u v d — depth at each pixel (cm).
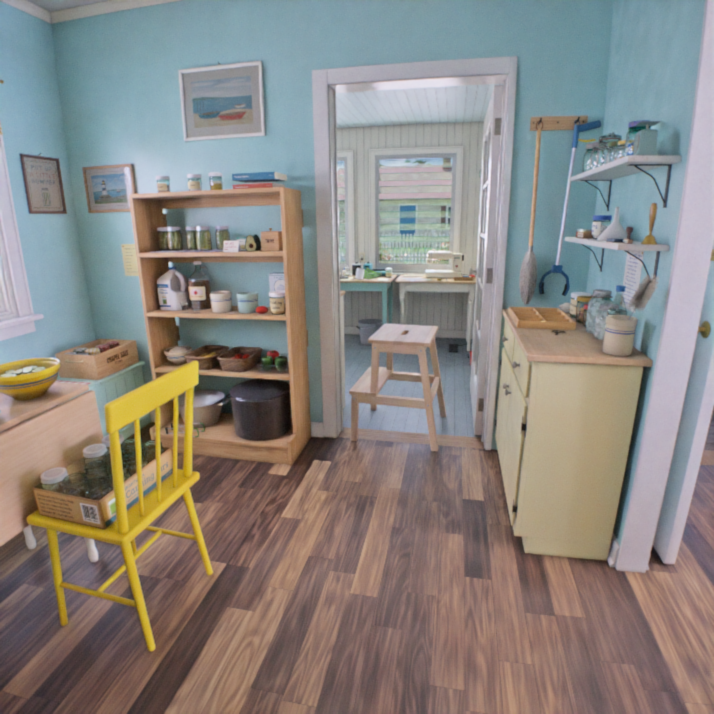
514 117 222.1
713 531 193.4
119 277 292.1
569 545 180.9
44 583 169.6
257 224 263.8
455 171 486.3
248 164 255.2
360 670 136.4
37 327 262.5
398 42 223.0
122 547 134.1
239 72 241.5
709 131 128.9
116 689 129.3
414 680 132.9
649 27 160.9
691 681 127.8
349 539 196.2
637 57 172.8
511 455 197.3
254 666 137.8
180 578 173.9
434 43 220.0
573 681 130.5
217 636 148.4
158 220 266.7
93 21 249.8
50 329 271.8
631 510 166.1
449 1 213.4
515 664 137.0
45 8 245.4
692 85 130.5
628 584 166.7
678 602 157.0
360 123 475.4
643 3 165.9
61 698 125.7
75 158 275.5
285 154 249.6
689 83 132.3
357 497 226.8
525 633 147.9
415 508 217.2
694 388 160.2
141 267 254.1
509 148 225.1
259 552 188.5
